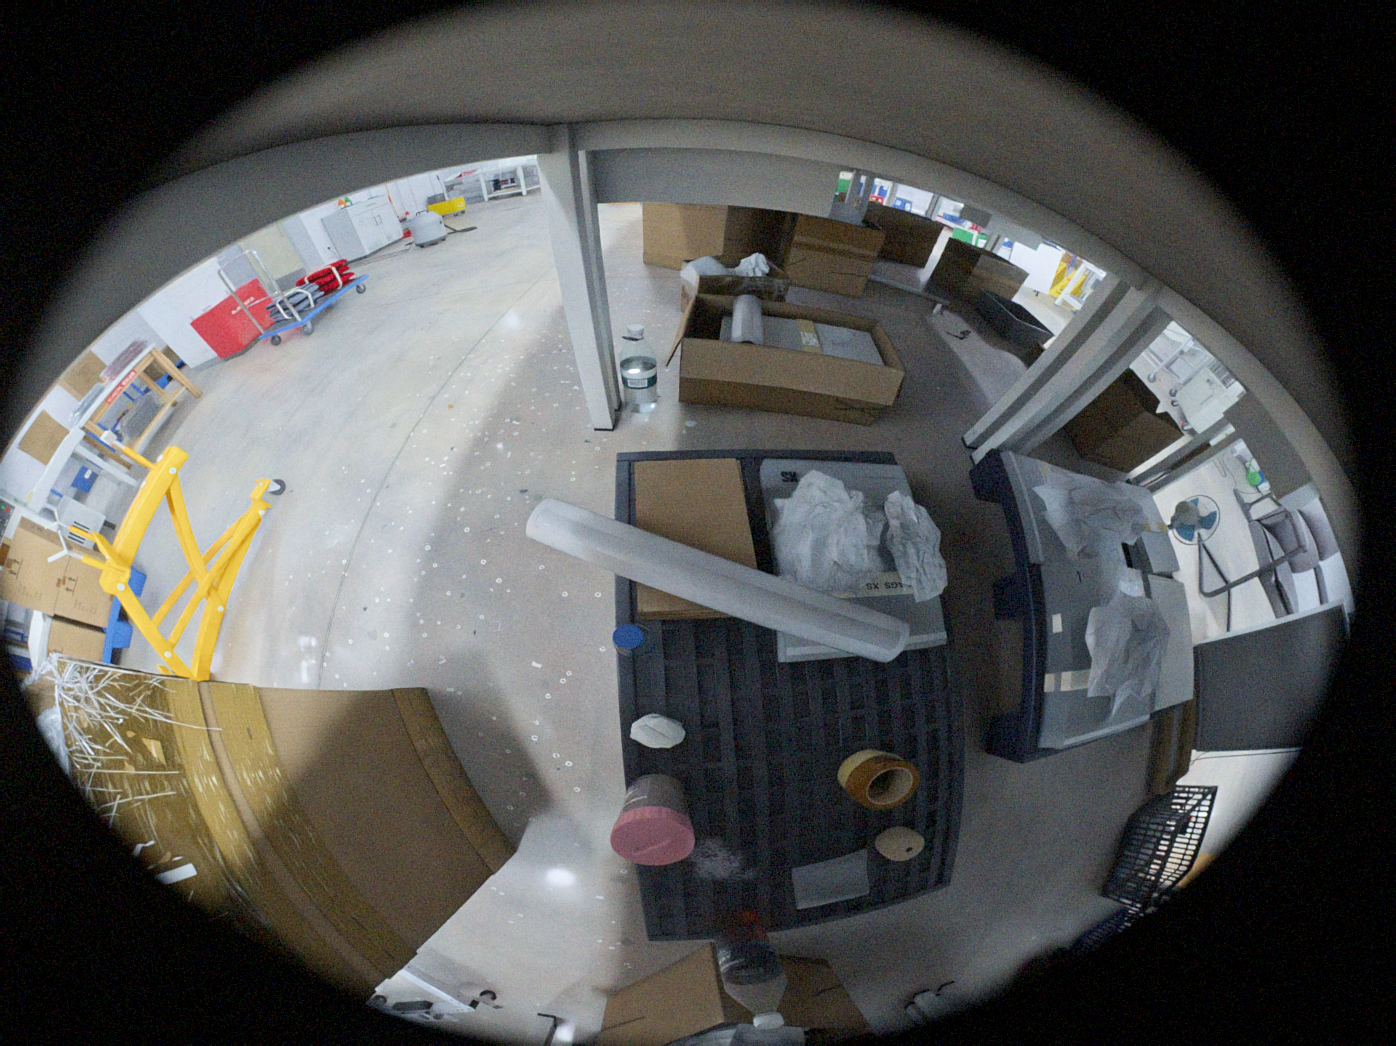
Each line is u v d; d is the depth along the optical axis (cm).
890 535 65.0
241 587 73.3
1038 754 44.8
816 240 127.1
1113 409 85.9
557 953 27.3
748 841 42.2
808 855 39.6
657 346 123.4
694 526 58.1
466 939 25.9
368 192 209.6
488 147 17.5
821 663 59.9
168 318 90.5
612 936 33.2
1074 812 40.0
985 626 75.1
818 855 39.1
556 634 74.9
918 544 60.2
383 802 31.8
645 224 142.3
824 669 59.4
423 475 94.5
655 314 136.1
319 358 134.5
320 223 184.4
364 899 12.3
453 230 251.7
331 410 111.1
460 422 104.5
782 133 24.5
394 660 69.0
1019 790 49.7
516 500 90.8
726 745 52.2
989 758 56.7
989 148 8.7
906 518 63.5
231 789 12.2
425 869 25.4
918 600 57.2
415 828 32.3
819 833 42.0
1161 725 46.7
